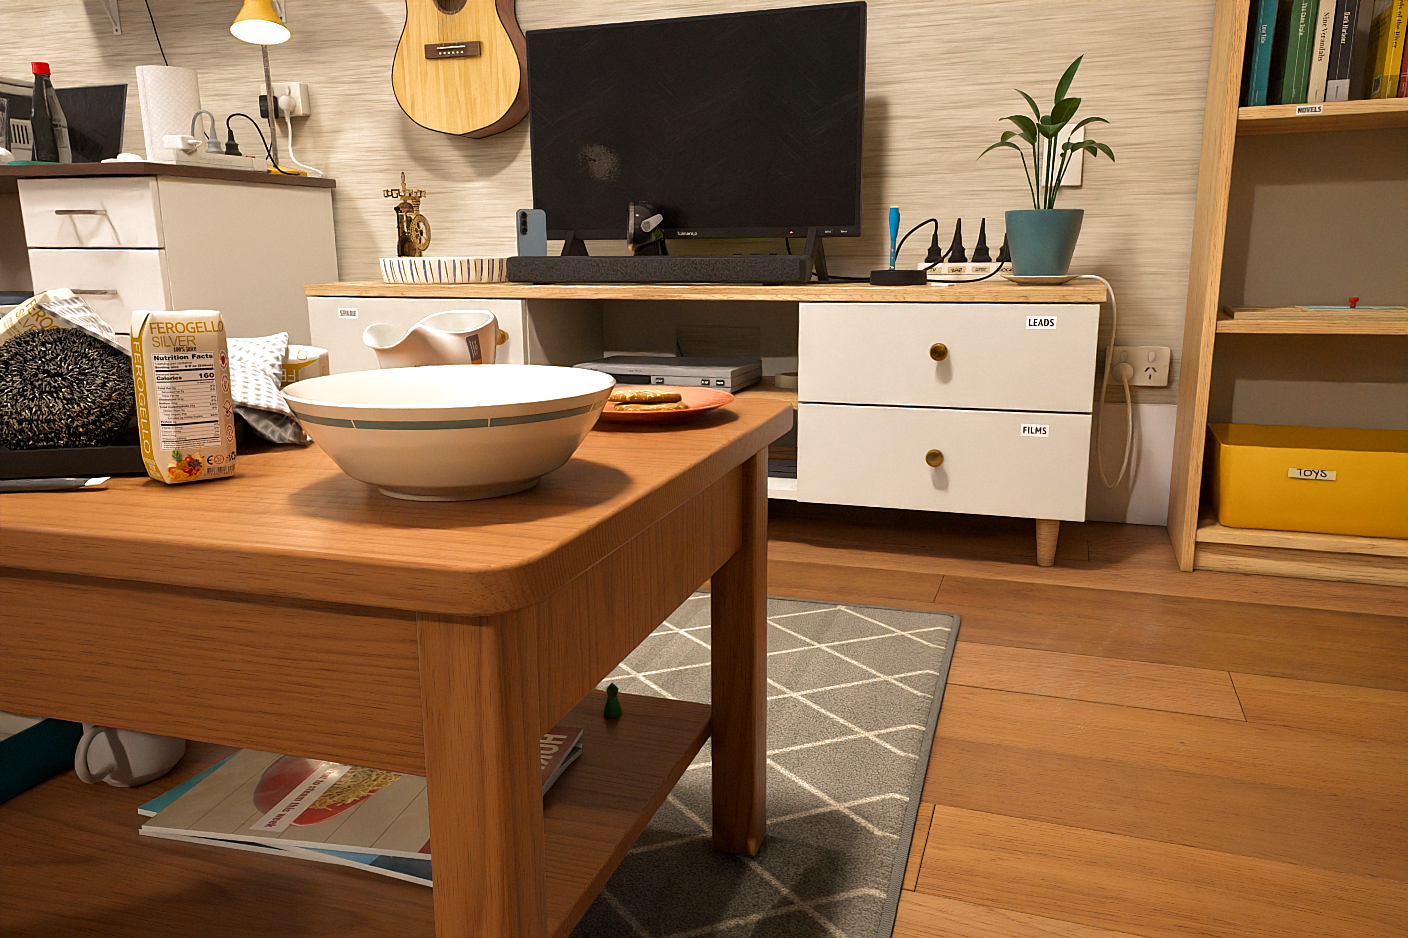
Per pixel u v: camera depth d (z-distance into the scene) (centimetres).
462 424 54.2
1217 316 190.4
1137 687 140.3
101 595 58.5
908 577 186.7
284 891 74.1
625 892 95.8
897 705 133.8
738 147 214.3
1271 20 172.2
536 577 48.8
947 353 182.4
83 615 59.2
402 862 75.5
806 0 221.7
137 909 72.5
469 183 255.2
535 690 54.3
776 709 133.0
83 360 68.0
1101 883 97.8
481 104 239.5
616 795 86.1
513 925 53.6
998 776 117.2
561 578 51.1
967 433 186.7
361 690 54.2
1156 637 157.9
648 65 217.4
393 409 53.3
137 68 241.8
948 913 93.5
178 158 222.1
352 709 54.6
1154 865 100.6
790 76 207.9
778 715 131.3
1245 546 187.0
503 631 50.7
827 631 159.2
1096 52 206.3
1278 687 140.3
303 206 255.6
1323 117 172.0
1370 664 147.8
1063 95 182.6
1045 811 110.0
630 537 59.4
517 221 223.3
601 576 64.7
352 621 53.5
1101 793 113.6
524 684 53.1
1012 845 103.9
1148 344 213.6
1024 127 181.9
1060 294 177.7
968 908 94.2
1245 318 182.5
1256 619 165.2
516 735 52.7
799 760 119.8
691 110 216.1
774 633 158.6
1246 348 206.2
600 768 90.6
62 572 54.7
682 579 79.3
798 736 125.7
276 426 76.4
